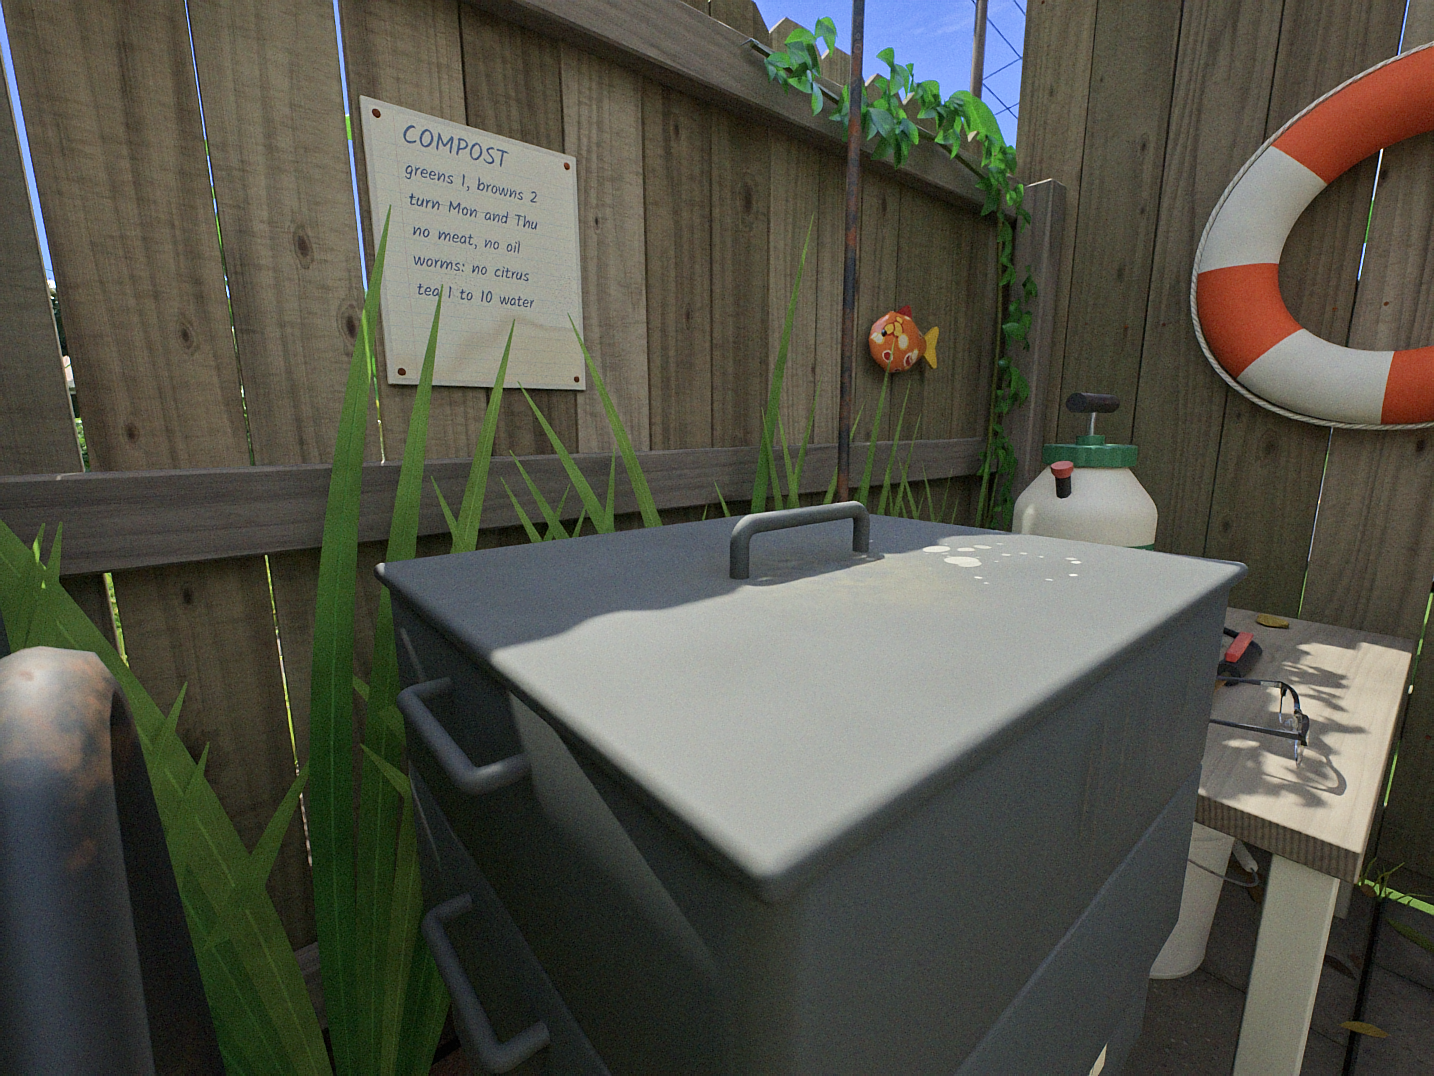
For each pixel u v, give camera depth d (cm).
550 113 66.8
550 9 61.7
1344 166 91.1
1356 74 92.9
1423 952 90.2
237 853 51.3
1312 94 96.6
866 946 16.9
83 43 44.9
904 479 104.1
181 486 48.9
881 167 99.2
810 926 15.2
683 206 79.3
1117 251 119.0
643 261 76.6
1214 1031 78.7
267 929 53.4
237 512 51.4
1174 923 44.4
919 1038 19.9
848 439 76.1
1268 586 108.0
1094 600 32.8
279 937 54.2
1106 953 33.4
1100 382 124.0
